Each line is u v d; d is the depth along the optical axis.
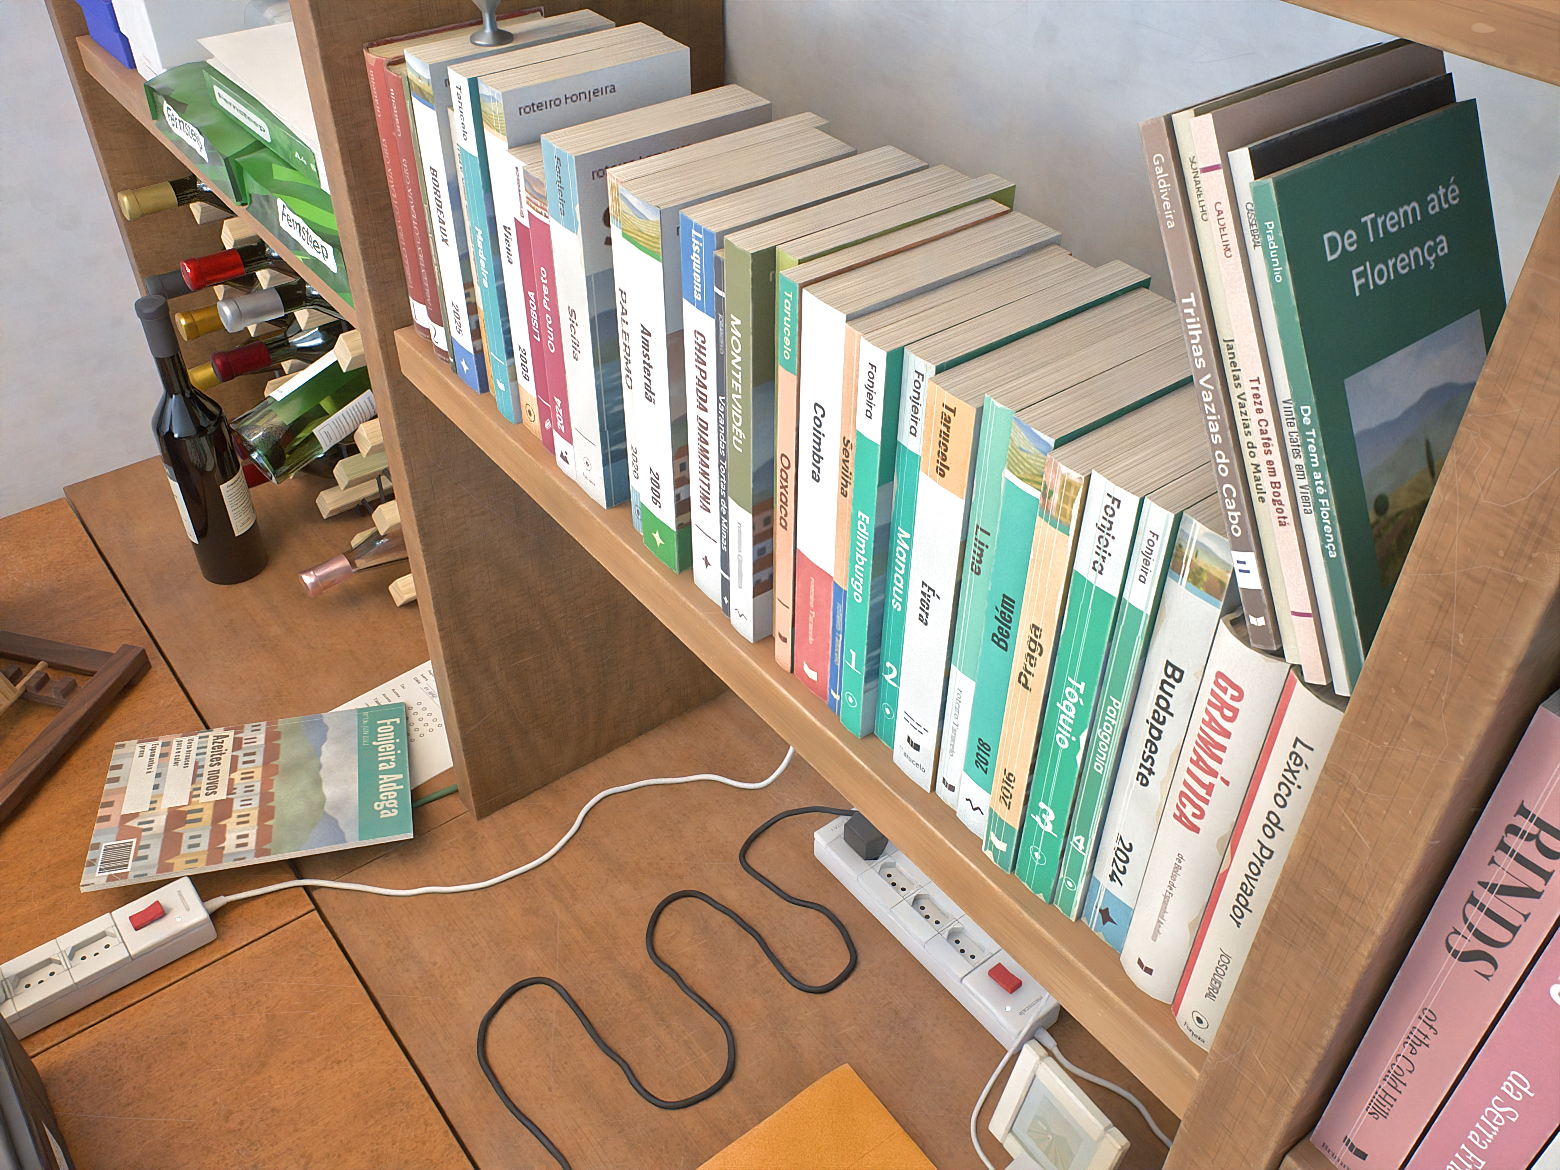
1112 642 0.486
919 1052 1.107
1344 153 0.373
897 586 0.590
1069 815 0.546
